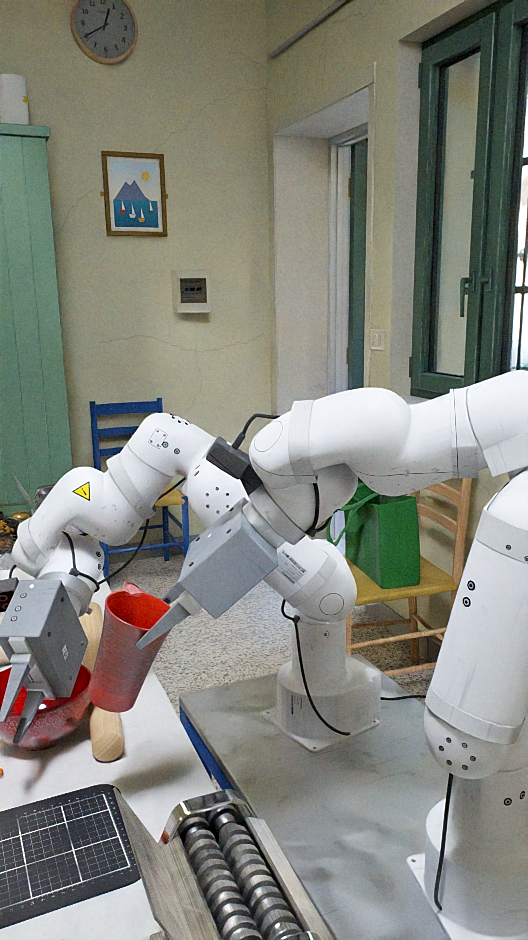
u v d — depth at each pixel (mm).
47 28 3412
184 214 3798
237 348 4046
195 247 3852
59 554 1027
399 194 2844
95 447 3786
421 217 2813
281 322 4001
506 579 594
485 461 694
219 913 600
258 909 604
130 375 3864
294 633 1097
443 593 2790
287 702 1098
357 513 2604
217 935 581
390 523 2384
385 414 699
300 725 1089
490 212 2456
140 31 3554
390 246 2894
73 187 3583
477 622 614
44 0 3386
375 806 956
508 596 595
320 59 3271
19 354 3212
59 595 958
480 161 2479
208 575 767
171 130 3693
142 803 917
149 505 1036
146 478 1008
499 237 2432
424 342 2901
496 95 2382
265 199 3935
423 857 864
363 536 2567
